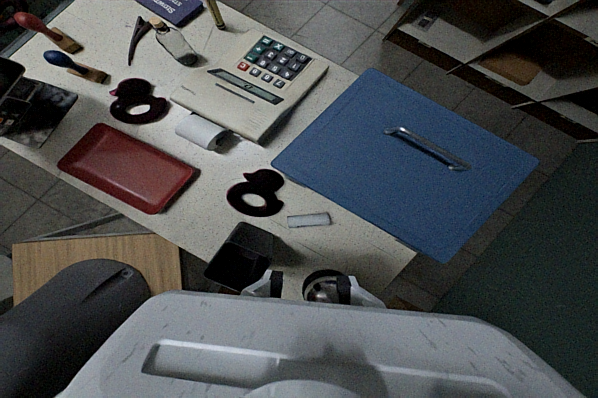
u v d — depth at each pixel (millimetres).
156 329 105
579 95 1125
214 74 323
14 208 1254
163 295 131
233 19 387
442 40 1207
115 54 380
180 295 131
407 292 1238
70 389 78
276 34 386
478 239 1264
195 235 358
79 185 363
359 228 361
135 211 360
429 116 294
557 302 882
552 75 1197
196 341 98
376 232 361
